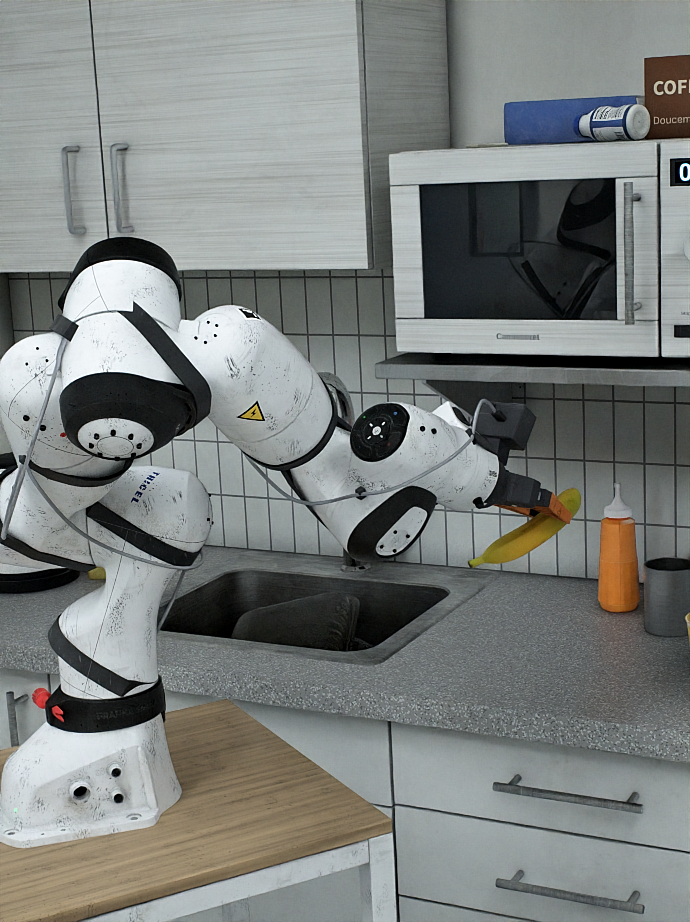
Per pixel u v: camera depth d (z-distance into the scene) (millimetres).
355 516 1654
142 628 1697
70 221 2425
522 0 2399
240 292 2728
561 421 2504
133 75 2361
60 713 1686
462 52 2460
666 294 1967
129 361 1366
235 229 2335
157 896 1560
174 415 1381
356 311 2632
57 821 1683
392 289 2593
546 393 2506
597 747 1938
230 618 2693
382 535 1651
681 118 2099
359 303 2626
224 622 2679
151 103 2357
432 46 2408
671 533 2459
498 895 2095
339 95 2212
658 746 1900
